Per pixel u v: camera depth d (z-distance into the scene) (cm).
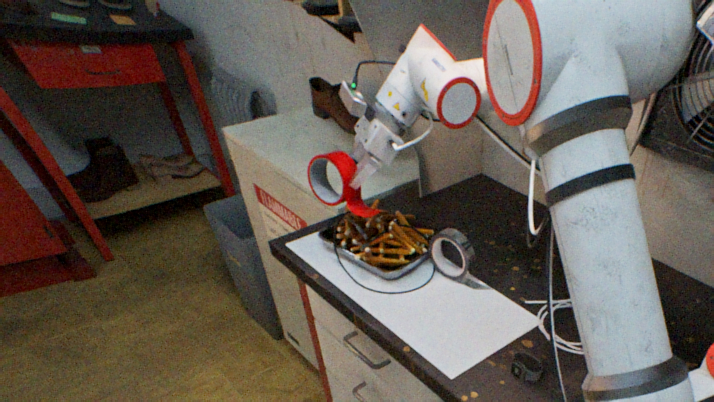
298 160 150.9
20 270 247.3
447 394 91.9
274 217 166.6
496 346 98.9
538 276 115.1
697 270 113.9
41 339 231.1
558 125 53.5
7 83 265.7
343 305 107.4
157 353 227.0
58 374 217.4
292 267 118.4
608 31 52.7
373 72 174.8
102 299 250.8
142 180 287.9
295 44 201.0
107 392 211.3
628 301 56.2
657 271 117.1
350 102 94.2
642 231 57.0
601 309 57.1
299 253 118.7
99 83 235.7
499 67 57.3
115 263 270.6
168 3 264.6
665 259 118.3
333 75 192.1
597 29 52.2
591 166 54.4
